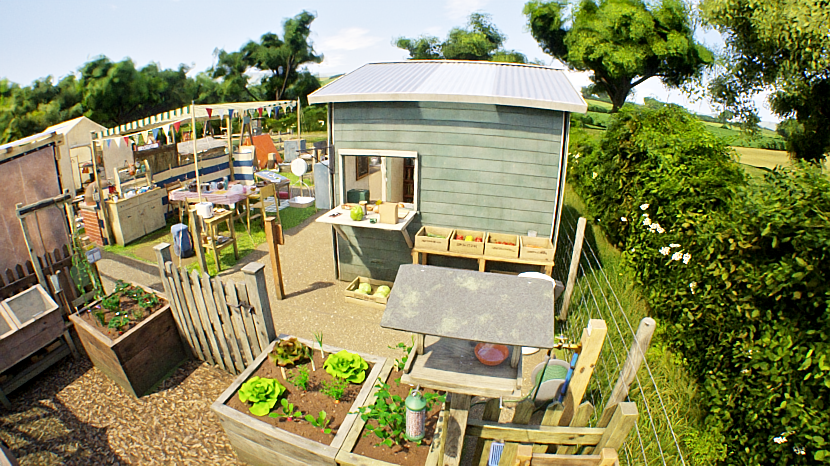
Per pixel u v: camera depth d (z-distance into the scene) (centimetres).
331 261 485.2
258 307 212.9
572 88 338.7
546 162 328.9
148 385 216.4
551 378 223.5
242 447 168.0
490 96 307.5
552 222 346.2
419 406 99.3
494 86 340.7
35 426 139.9
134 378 202.6
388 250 400.7
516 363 108.9
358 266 417.1
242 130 985.7
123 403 193.1
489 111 327.1
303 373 187.7
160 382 227.0
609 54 1295.6
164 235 553.0
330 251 517.5
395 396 143.5
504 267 373.9
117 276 387.8
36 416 147.8
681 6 1277.0
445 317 93.0
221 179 798.9
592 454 124.3
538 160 330.3
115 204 459.7
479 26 1951.1
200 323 238.7
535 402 225.6
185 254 463.7
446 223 373.8
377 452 147.6
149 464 151.6
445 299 97.4
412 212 368.9
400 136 355.8
